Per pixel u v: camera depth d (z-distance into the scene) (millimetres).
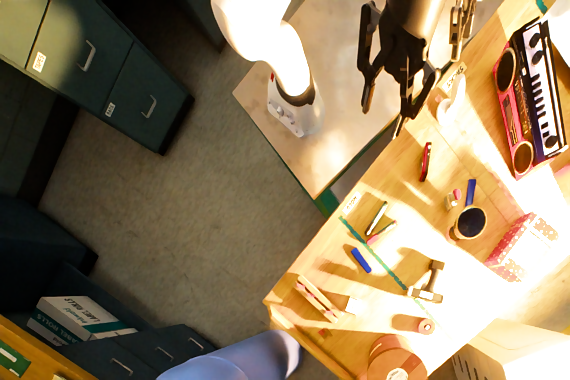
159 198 1516
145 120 1203
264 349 1362
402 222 780
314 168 816
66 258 1479
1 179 1343
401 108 344
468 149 715
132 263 1646
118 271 1664
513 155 701
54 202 1531
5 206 1316
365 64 323
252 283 1678
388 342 769
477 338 1305
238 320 1766
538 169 703
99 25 892
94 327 1424
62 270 1485
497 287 842
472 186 737
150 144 1295
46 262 1411
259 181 1479
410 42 283
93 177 1484
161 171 1469
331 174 821
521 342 1051
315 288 830
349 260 820
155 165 1459
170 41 1277
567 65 651
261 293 1700
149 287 1697
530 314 1723
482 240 794
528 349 972
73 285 1514
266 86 748
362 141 790
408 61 295
